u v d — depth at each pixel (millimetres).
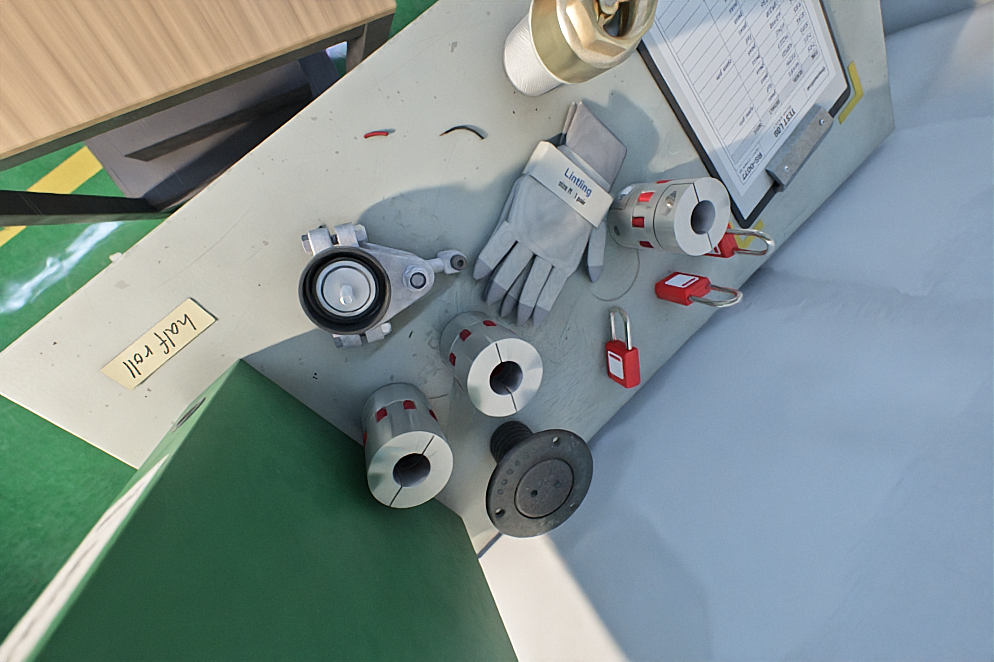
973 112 498
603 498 428
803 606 278
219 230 279
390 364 352
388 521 295
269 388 305
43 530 1065
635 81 369
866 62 477
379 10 402
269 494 215
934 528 266
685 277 428
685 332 483
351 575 217
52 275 936
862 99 491
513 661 285
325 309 267
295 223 295
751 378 424
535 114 342
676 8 361
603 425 472
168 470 175
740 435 388
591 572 381
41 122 334
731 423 402
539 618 380
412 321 349
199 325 289
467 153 329
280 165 282
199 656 130
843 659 250
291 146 282
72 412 275
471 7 301
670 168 410
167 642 125
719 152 423
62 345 263
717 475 374
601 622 346
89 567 131
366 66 286
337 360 334
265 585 170
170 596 136
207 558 158
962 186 434
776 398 392
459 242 346
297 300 310
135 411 289
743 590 303
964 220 406
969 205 414
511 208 341
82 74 335
